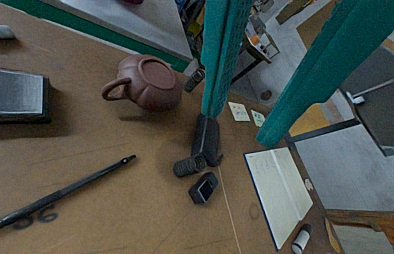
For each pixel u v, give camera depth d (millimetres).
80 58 213
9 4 236
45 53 187
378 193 1799
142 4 396
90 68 217
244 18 59
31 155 143
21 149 141
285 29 2790
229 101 457
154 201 197
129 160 192
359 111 268
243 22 59
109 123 202
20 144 141
